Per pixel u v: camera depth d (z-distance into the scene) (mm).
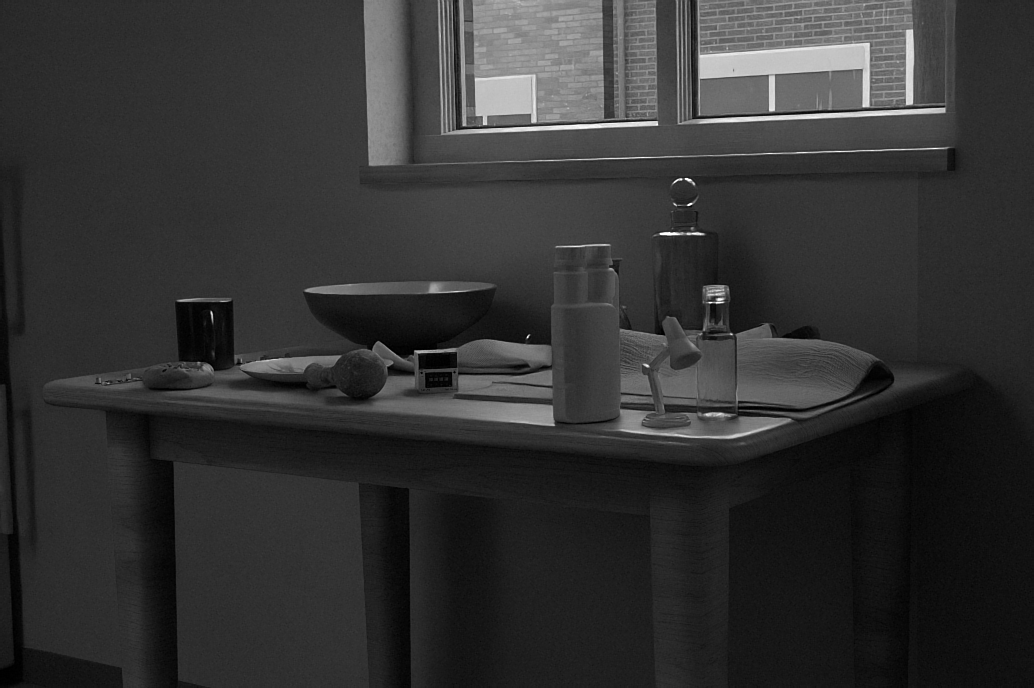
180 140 2970
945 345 2175
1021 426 2127
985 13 2103
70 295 3185
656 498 1705
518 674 2640
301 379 2039
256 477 2940
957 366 2115
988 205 2124
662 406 1690
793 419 1703
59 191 3174
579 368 1689
